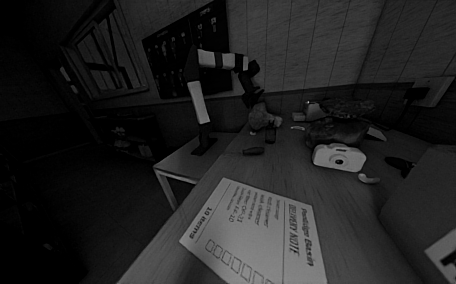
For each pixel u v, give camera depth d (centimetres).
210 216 19.6
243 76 55.4
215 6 75.9
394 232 14.3
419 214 11.7
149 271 14.3
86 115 307.9
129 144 212.2
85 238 97.0
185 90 115.8
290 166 29.5
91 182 169.4
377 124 47.9
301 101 79.8
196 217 19.7
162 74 119.7
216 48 86.7
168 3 89.6
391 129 42.3
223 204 21.4
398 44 43.6
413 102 36.2
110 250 87.0
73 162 241.6
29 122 261.4
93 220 111.8
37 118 269.8
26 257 56.1
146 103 155.8
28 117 259.9
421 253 11.2
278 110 88.6
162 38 102.2
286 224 17.2
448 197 9.9
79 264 81.2
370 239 14.7
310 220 17.3
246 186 24.8
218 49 86.4
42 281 60.7
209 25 82.2
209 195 23.9
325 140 31.3
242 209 20.1
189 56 41.9
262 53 77.6
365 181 22.2
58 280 65.5
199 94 49.9
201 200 23.0
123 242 91.0
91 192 149.3
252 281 12.5
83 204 132.0
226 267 13.7
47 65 245.0
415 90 33.9
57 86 277.0
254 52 79.3
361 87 60.9
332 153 25.8
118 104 189.1
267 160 33.0
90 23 142.9
